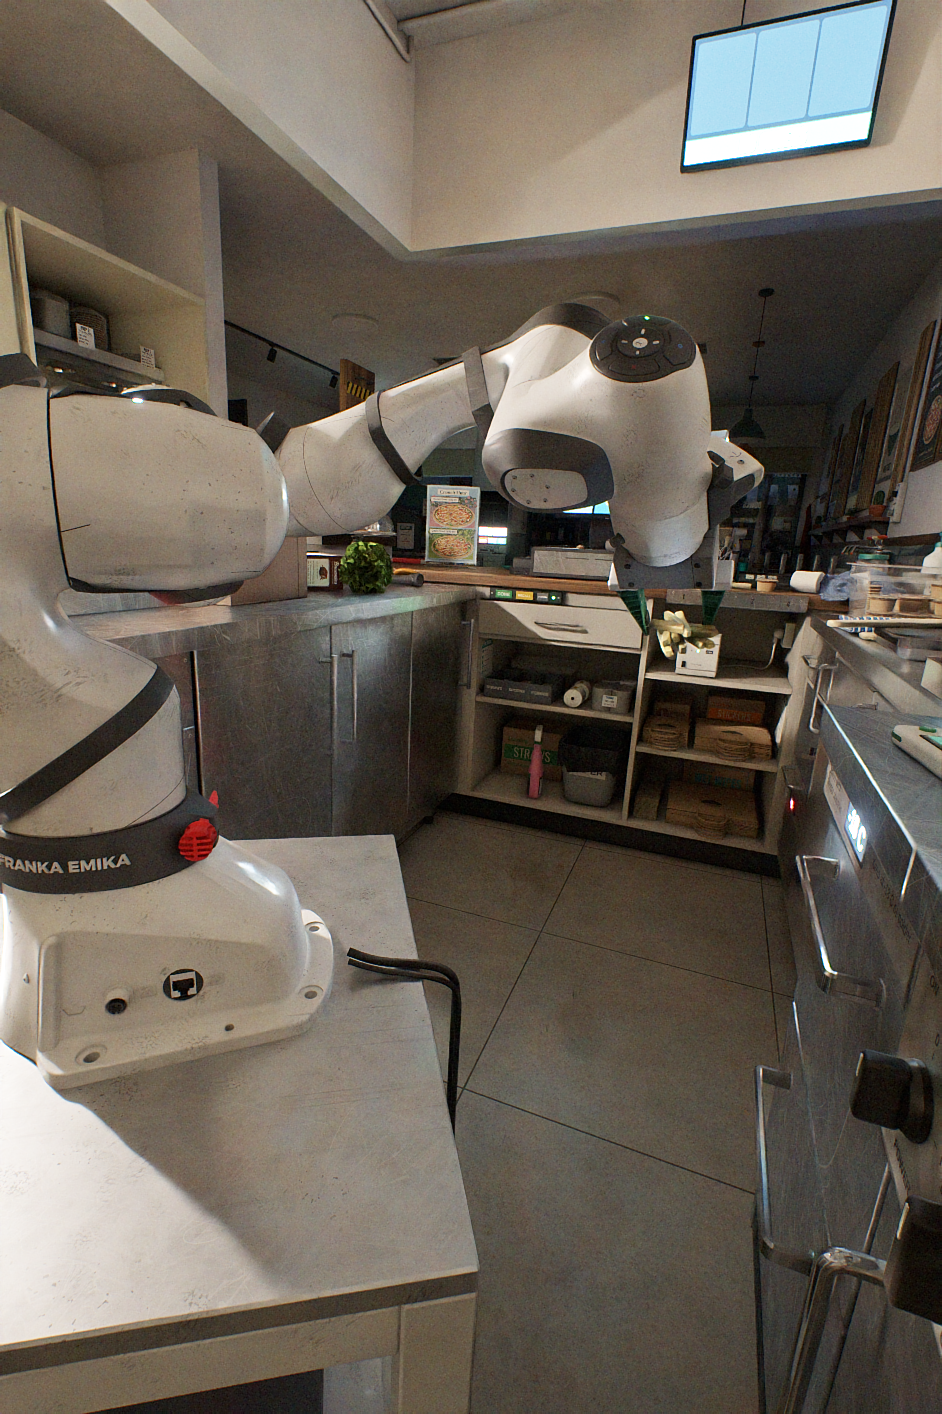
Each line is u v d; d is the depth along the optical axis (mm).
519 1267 989
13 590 342
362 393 2845
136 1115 363
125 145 2868
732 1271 997
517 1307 937
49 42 2272
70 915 384
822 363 5603
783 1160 750
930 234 3311
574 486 515
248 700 1283
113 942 391
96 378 3130
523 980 1638
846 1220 502
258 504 385
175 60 1461
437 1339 302
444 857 2252
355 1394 660
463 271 4041
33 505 331
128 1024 407
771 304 4337
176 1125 358
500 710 2764
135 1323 268
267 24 1600
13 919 397
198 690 1153
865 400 5199
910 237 3351
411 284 4289
